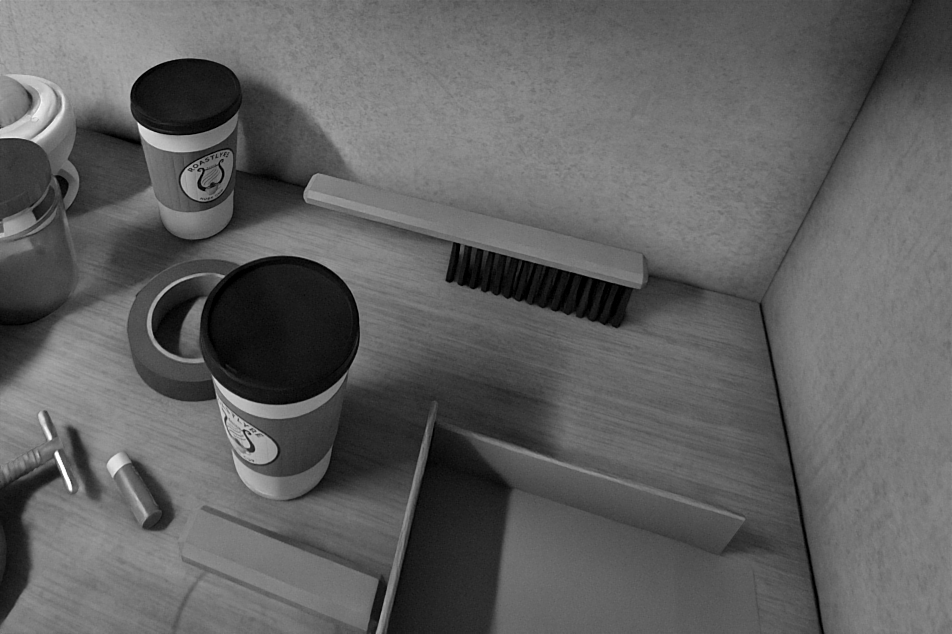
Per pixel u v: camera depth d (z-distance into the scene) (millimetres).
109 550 424
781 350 543
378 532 439
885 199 439
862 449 403
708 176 561
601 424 503
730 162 549
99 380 522
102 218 662
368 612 351
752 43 499
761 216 563
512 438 493
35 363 531
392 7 581
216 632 390
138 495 440
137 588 407
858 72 484
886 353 402
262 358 385
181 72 620
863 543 380
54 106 642
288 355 388
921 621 318
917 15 444
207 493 456
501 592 406
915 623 322
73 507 445
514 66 571
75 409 502
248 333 399
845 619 378
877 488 380
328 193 608
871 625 354
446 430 450
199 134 571
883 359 404
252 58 655
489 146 616
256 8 626
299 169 704
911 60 441
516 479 452
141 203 680
